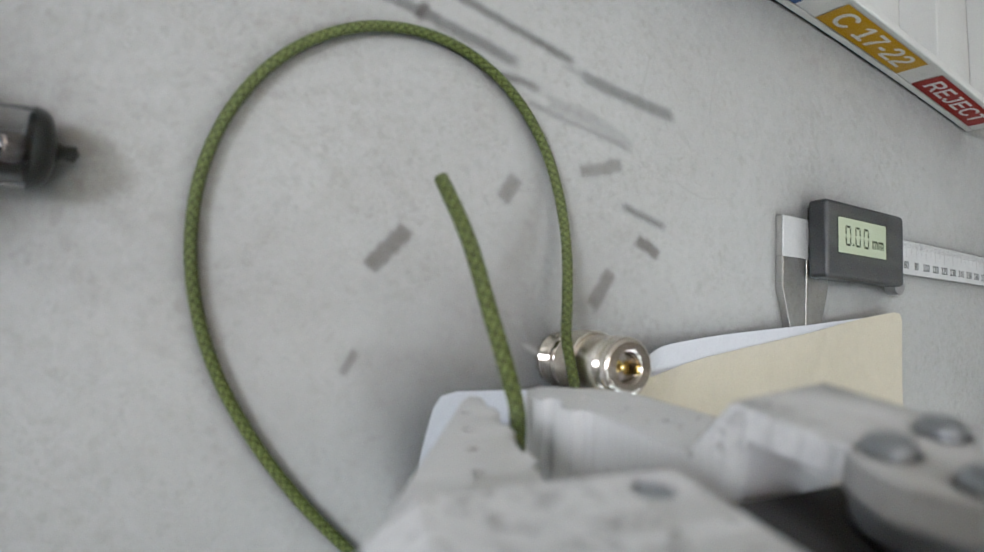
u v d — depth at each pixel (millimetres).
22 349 124
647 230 209
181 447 139
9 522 121
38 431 125
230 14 149
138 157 138
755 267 234
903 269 281
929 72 277
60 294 129
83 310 131
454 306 174
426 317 170
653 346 208
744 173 234
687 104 221
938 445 59
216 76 147
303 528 152
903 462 55
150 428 136
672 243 214
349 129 162
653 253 209
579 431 109
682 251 216
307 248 156
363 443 160
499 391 155
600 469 105
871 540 55
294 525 151
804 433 64
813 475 78
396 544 53
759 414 70
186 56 143
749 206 234
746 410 72
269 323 150
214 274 145
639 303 206
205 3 146
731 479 75
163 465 137
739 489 73
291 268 154
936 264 298
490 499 57
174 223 141
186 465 140
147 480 135
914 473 53
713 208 225
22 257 125
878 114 284
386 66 168
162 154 140
